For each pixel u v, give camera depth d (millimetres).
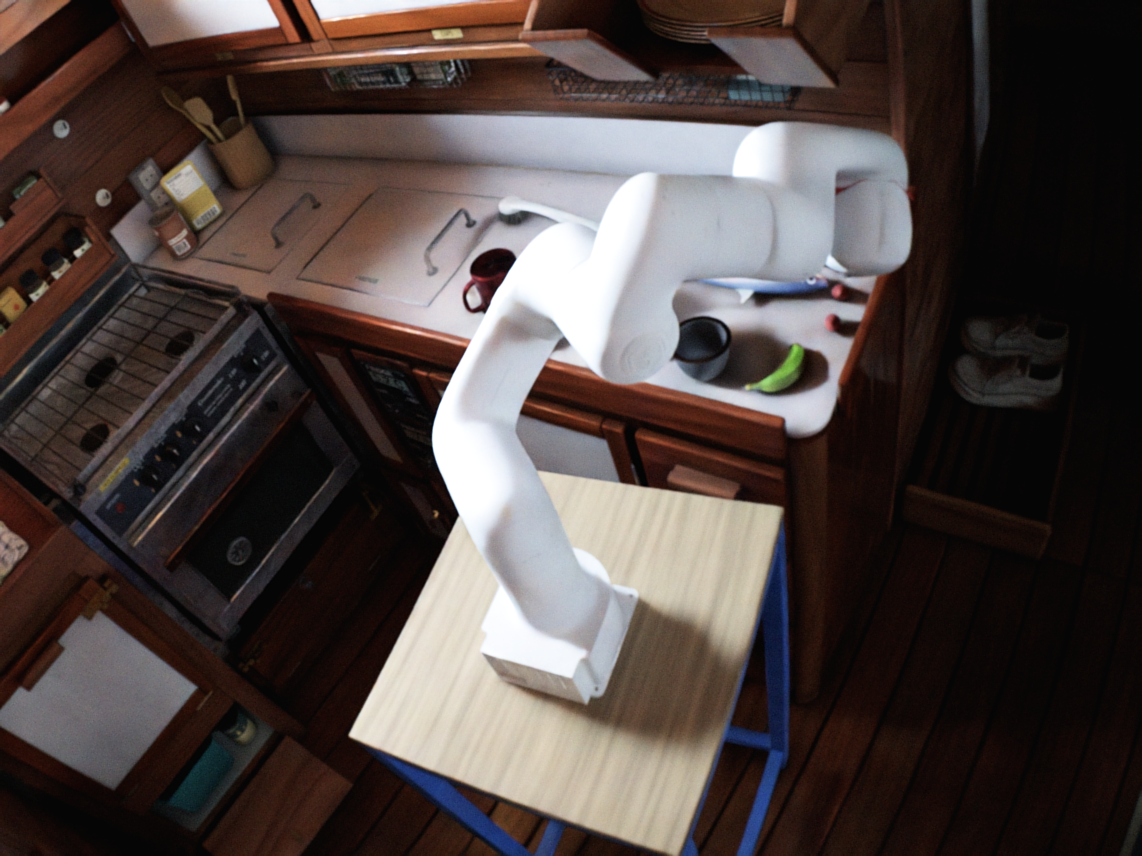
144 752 1601
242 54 1517
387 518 2190
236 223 1935
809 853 1282
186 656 1628
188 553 1540
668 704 769
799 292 1040
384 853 1666
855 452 1130
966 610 1430
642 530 922
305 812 1719
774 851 1318
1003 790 1160
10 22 1513
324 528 2398
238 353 1627
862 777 1328
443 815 1675
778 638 1023
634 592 868
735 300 1110
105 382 1703
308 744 1944
